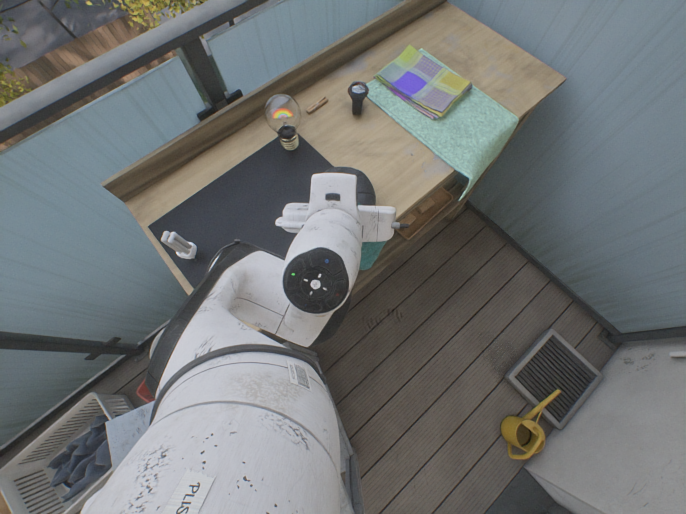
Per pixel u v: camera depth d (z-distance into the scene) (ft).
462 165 2.417
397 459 4.149
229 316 0.745
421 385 4.471
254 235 2.228
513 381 4.330
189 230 2.247
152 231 2.247
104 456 3.855
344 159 2.472
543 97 2.691
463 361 4.583
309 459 0.418
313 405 0.521
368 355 4.627
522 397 4.401
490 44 2.931
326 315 1.099
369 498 3.997
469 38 2.963
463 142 2.503
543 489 4.010
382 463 4.135
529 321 4.780
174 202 2.347
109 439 2.094
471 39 2.958
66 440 4.146
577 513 3.515
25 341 2.896
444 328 4.756
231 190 2.364
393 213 1.548
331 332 1.232
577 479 3.312
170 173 2.441
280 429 0.426
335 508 0.421
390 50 2.911
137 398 4.443
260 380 0.507
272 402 0.466
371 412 4.354
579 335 4.698
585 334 4.702
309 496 0.376
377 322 4.798
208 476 0.333
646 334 4.033
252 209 2.304
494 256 5.165
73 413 3.870
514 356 4.599
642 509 2.577
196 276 2.123
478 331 4.735
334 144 2.525
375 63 2.851
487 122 2.575
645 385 3.659
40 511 3.967
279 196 2.341
